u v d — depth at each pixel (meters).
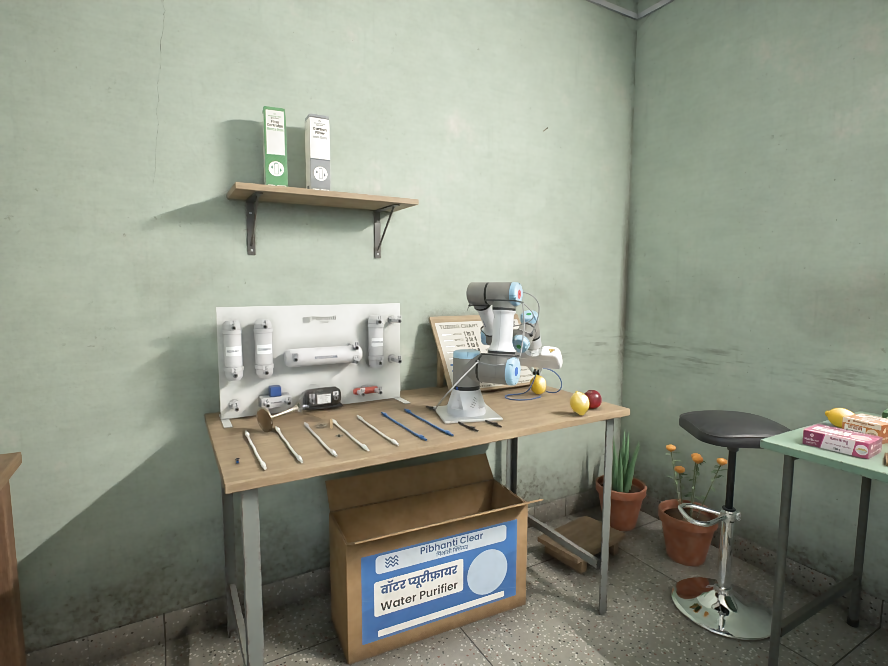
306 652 1.600
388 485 1.842
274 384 1.615
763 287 2.015
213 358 1.645
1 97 1.325
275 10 1.643
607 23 2.382
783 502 1.405
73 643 1.512
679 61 2.291
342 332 1.714
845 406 1.789
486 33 2.052
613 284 2.567
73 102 1.401
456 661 1.564
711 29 2.152
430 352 2.058
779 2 1.913
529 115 2.201
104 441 1.512
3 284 1.362
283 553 1.824
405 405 1.744
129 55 1.456
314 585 1.886
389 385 1.823
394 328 1.812
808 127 1.848
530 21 2.157
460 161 2.046
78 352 1.460
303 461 1.203
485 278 2.162
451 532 1.668
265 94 1.651
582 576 2.017
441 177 2.008
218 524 1.701
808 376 1.889
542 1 2.179
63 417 1.456
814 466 1.885
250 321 1.560
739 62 2.055
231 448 1.293
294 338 1.634
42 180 1.383
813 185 1.844
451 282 2.078
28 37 1.341
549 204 2.304
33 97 1.357
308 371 1.667
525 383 2.029
